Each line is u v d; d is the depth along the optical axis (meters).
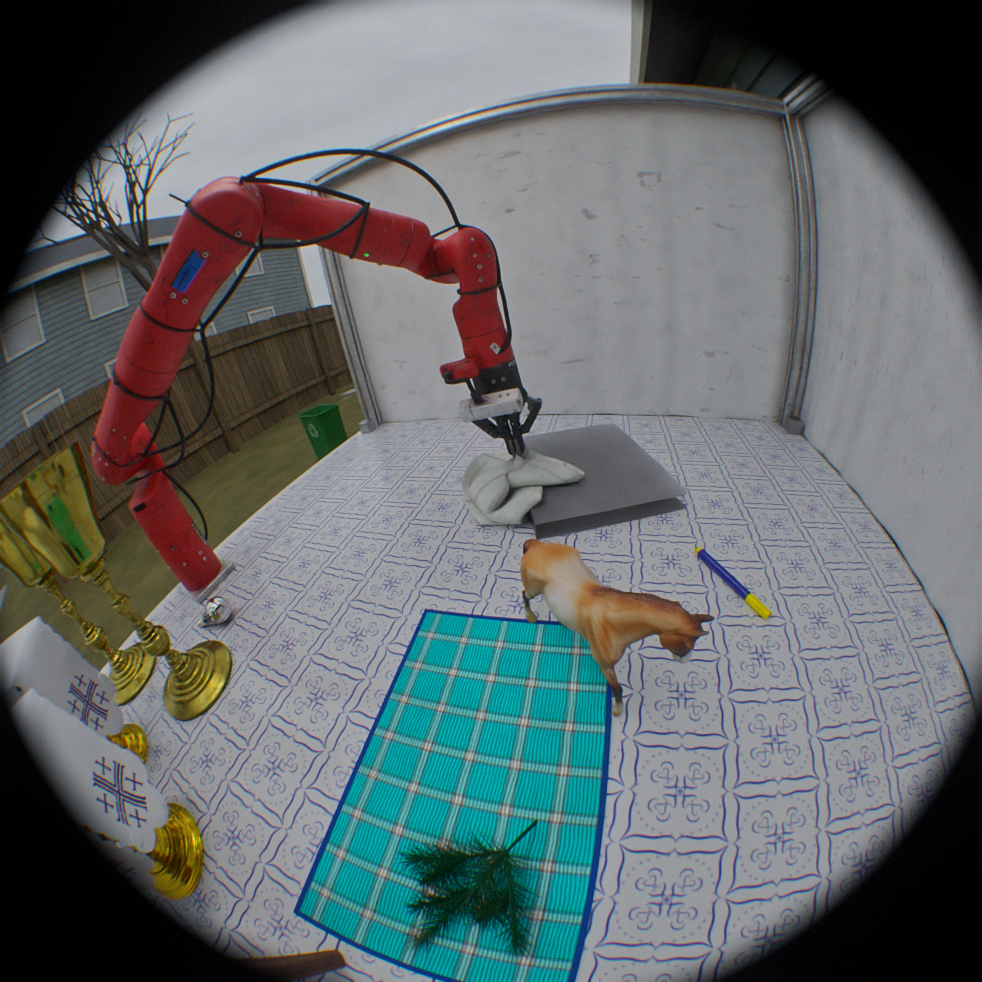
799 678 0.245
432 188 0.650
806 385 0.619
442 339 0.897
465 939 0.121
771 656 0.276
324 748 0.272
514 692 0.311
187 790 0.204
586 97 0.408
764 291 0.574
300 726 0.293
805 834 0.123
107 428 0.289
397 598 0.446
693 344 0.712
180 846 0.136
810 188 0.356
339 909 0.135
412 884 0.162
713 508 0.497
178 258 0.199
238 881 0.135
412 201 0.681
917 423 0.269
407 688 0.328
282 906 0.126
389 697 0.320
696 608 0.354
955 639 0.160
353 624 0.414
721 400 0.759
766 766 0.190
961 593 0.168
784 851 0.120
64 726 0.098
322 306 5.510
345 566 0.517
